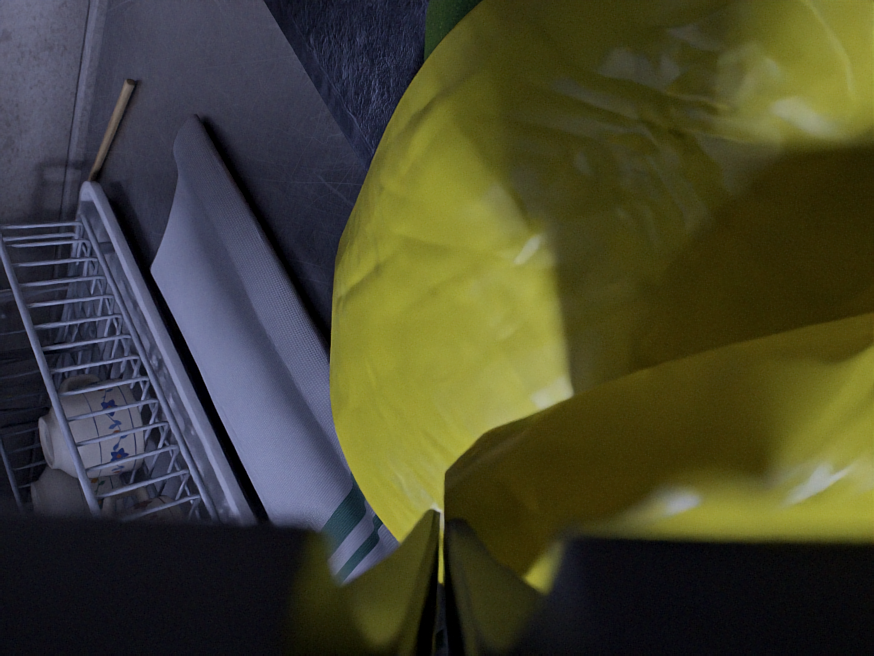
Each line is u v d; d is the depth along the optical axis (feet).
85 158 2.147
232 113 1.393
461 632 0.244
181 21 1.500
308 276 1.276
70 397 1.807
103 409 1.627
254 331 1.428
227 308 1.509
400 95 0.991
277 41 1.228
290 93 1.223
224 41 1.371
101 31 1.877
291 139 1.245
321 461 1.311
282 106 1.250
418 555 0.319
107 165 2.003
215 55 1.408
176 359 1.715
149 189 1.788
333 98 1.111
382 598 0.254
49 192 2.218
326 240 1.213
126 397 1.845
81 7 1.793
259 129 1.323
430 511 0.429
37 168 2.120
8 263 1.749
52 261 1.823
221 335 1.551
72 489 2.020
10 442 3.252
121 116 1.840
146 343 1.973
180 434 1.678
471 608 0.246
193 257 1.604
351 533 1.270
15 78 1.850
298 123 1.220
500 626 0.221
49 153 2.101
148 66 1.671
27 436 3.289
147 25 1.638
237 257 1.334
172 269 1.696
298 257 1.291
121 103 1.789
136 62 1.723
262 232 1.336
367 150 1.067
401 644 0.213
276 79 1.250
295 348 1.228
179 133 1.493
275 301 1.269
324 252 1.224
